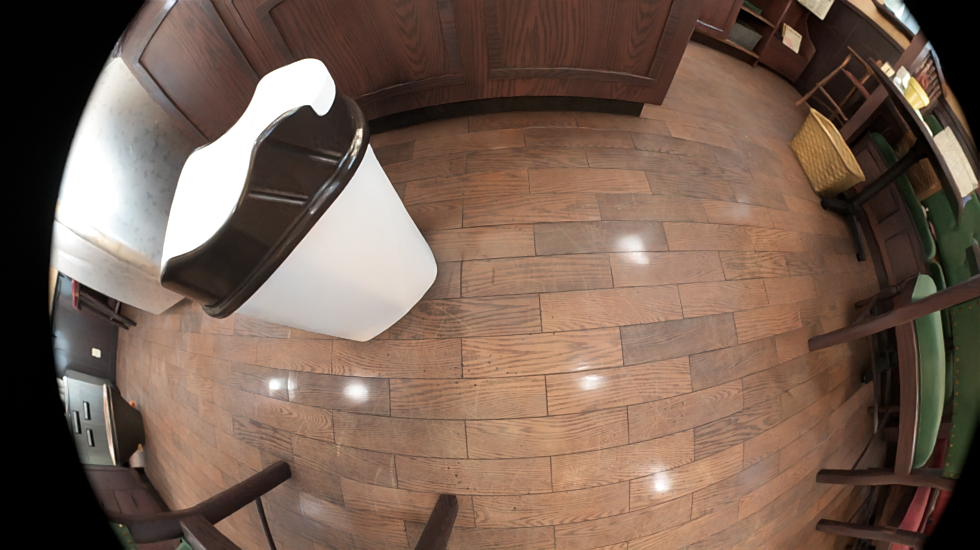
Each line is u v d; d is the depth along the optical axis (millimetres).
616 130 645
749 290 513
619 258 533
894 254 392
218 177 132
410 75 469
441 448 430
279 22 205
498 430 441
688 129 665
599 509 392
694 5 274
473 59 458
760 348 472
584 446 431
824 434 383
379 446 425
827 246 560
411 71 459
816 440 383
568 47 438
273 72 150
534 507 397
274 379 452
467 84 524
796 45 692
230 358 458
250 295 165
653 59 438
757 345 475
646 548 356
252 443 396
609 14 347
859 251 534
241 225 127
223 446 375
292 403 439
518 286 516
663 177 599
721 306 503
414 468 416
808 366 450
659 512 382
